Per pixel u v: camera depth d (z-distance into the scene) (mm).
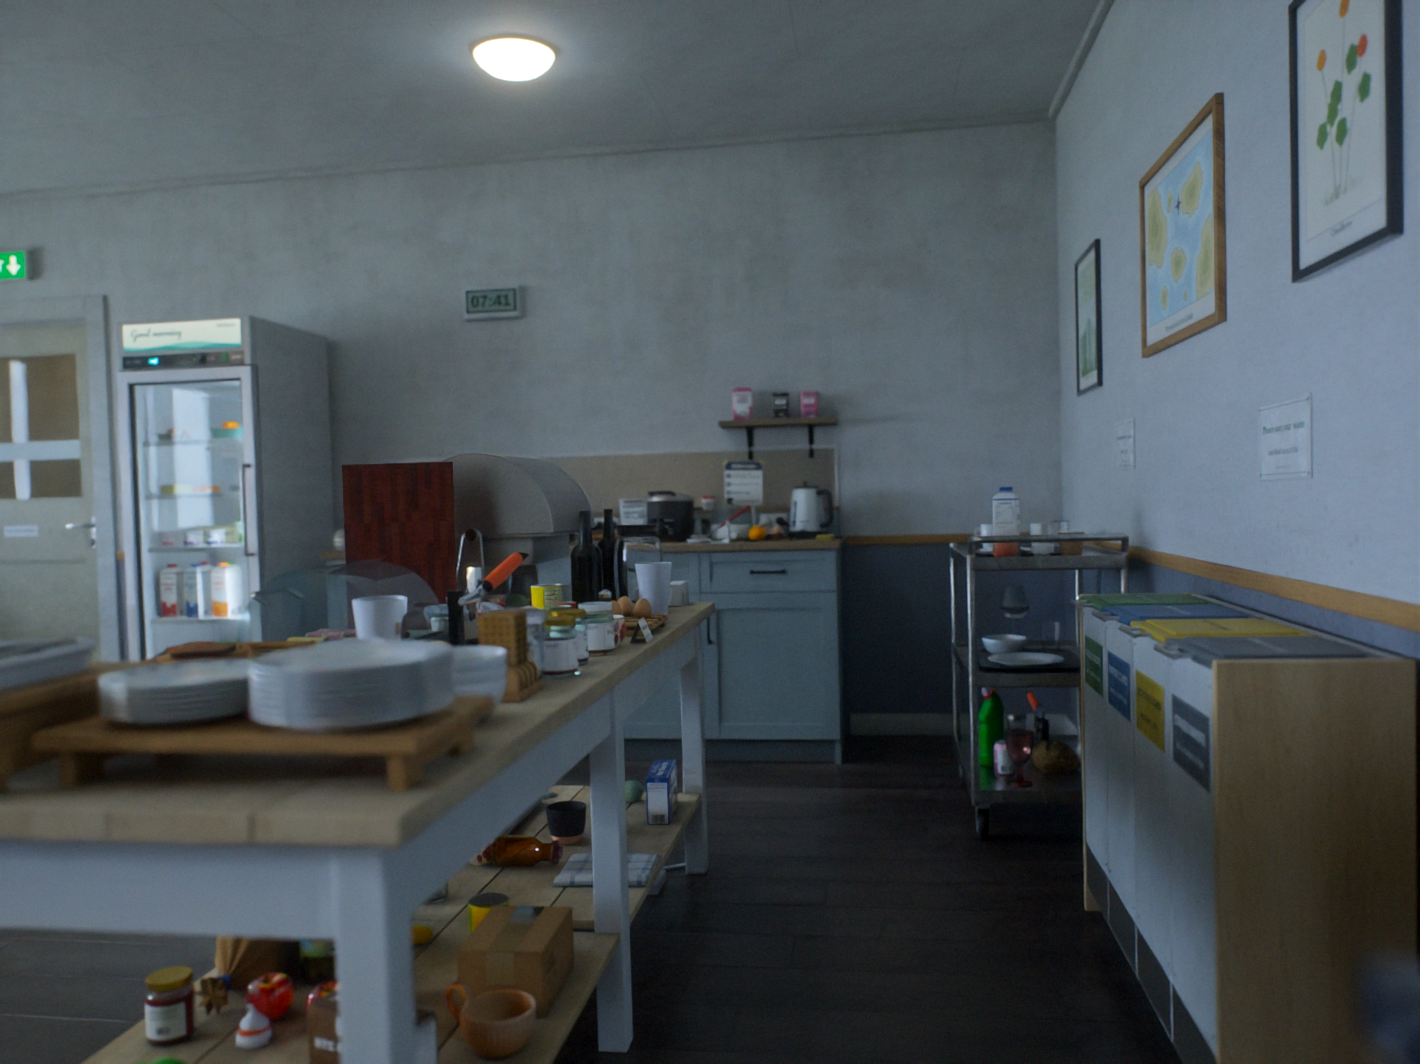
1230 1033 1656
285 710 1182
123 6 3429
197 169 5092
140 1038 1735
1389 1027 434
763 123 4682
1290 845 1633
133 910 1163
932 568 4794
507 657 1704
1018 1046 2102
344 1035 1119
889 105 4505
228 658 1689
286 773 1249
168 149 4798
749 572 4353
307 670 1120
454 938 2104
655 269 4930
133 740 1184
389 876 1115
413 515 2611
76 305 5349
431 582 2614
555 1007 1806
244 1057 1666
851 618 4855
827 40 3841
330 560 4608
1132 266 3355
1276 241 2164
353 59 3890
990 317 4720
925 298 4757
